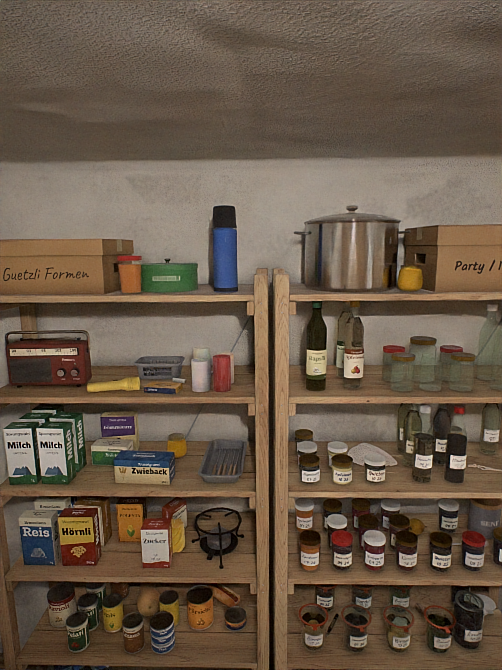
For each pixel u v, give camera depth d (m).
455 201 1.704
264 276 1.374
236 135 1.335
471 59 0.798
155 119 1.153
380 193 1.712
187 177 1.713
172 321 1.825
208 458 1.705
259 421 1.461
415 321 1.797
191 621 1.782
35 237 1.769
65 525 1.608
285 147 1.505
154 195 1.728
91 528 1.611
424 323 1.799
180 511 1.810
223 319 1.819
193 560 1.662
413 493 1.496
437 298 1.373
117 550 1.721
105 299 1.399
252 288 1.592
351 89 0.940
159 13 0.632
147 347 1.844
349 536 1.603
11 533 2.020
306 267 1.533
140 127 1.227
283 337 1.408
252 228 1.746
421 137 1.379
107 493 1.523
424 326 1.802
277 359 1.421
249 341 1.828
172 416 1.895
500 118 1.173
